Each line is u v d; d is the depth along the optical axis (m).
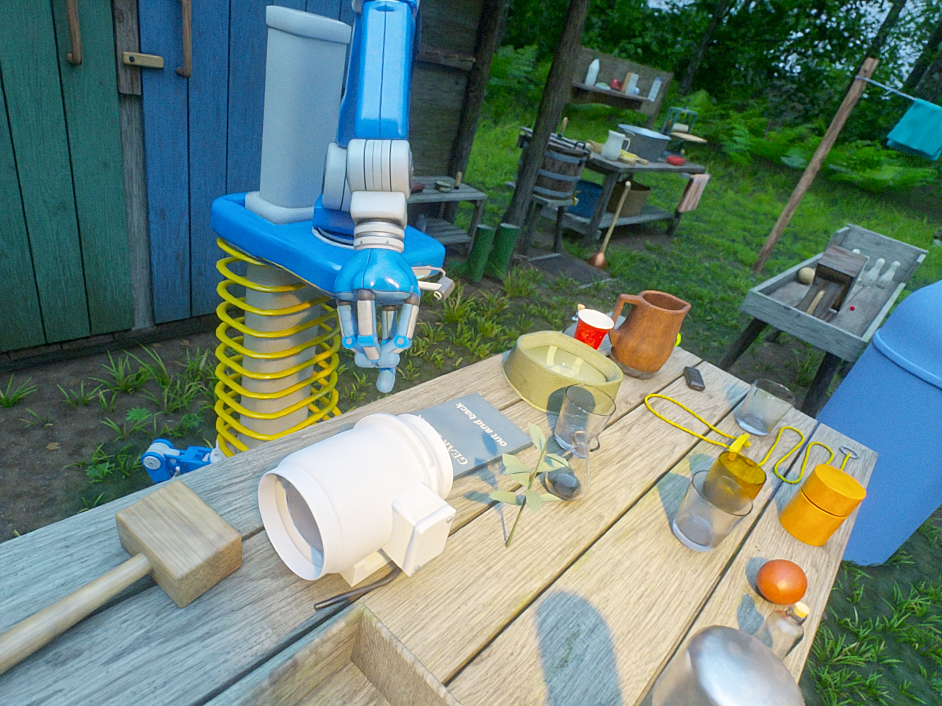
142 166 1.760
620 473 0.936
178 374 1.926
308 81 0.950
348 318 0.657
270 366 1.222
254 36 1.780
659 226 5.938
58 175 1.591
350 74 0.861
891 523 1.898
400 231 0.653
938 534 2.293
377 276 0.614
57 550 0.593
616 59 4.494
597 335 1.184
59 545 0.598
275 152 1.000
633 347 1.202
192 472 0.724
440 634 0.614
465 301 3.143
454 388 1.036
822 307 2.209
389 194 0.649
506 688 0.580
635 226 5.678
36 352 1.817
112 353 2.030
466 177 5.559
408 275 0.649
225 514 0.681
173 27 1.609
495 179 5.737
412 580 0.664
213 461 1.343
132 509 0.591
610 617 0.686
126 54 1.542
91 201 1.686
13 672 0.489
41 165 1.550
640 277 4.283
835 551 0.895
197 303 2.123
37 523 1.399
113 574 0.549
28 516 1.410
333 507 0.550
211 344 2.222
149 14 1.552
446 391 1.021
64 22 1.431
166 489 0.620
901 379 1.765
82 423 1.715
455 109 3.547
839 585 1.898
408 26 0.705
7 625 0.520
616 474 0.932
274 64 0.934
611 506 0.860
